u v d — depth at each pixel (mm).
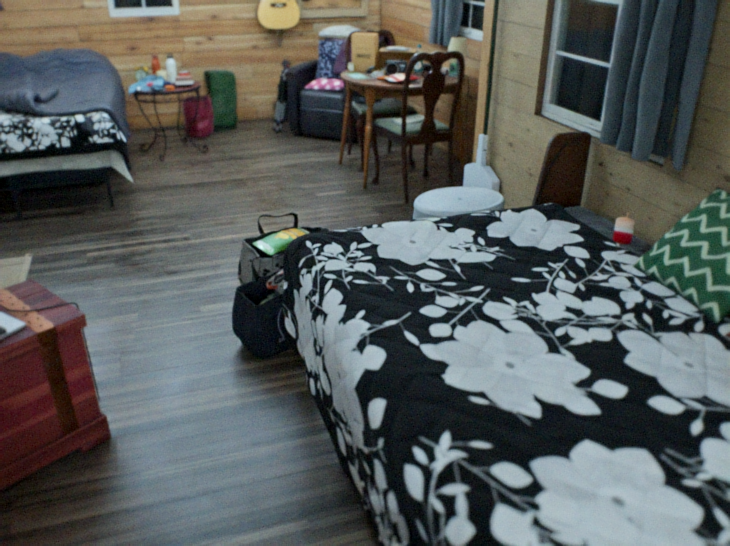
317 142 5813
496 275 2189
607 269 2229
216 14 6002
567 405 1570
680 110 2202
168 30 5929
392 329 1867
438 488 1352
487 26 3453
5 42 5545
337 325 1954
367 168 4661
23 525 1958
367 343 1812
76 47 5744
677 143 2236
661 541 1204
